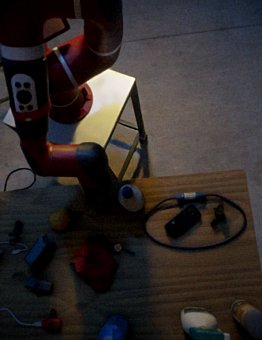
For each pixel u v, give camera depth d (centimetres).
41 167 81.7
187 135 206.9
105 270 104.8
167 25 227.9
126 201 97.2
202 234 108.4
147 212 112.0
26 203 117.4
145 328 103.2
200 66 217.6
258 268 104.0
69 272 109.9
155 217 111.3
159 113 212.5
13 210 117.2
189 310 97.7
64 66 96.7
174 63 220.2
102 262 106.7
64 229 113.6
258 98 207.9
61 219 110.9
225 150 201.9
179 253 107.6
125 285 107.0
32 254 105.1
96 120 132.3
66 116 131.6
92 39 81.6
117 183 115.6
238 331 100.2
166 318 103.3
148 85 218.2
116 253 109.8
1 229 116.0
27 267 111.8
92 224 113.0
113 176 162.6
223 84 212.8
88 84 136.7
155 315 103.8
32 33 64.4
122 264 108.7
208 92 212.5
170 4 231.9
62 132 132.6
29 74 68.0
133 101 152.1
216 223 108.7
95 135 130.7
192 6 229.6
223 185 111.6
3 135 220.5
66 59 96.6
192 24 226.0
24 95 69.6
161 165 203.9
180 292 104.7
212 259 106.1
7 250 113.9
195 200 111.3
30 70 67.6
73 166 81.9
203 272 105.4
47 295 108.8
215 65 216.6
